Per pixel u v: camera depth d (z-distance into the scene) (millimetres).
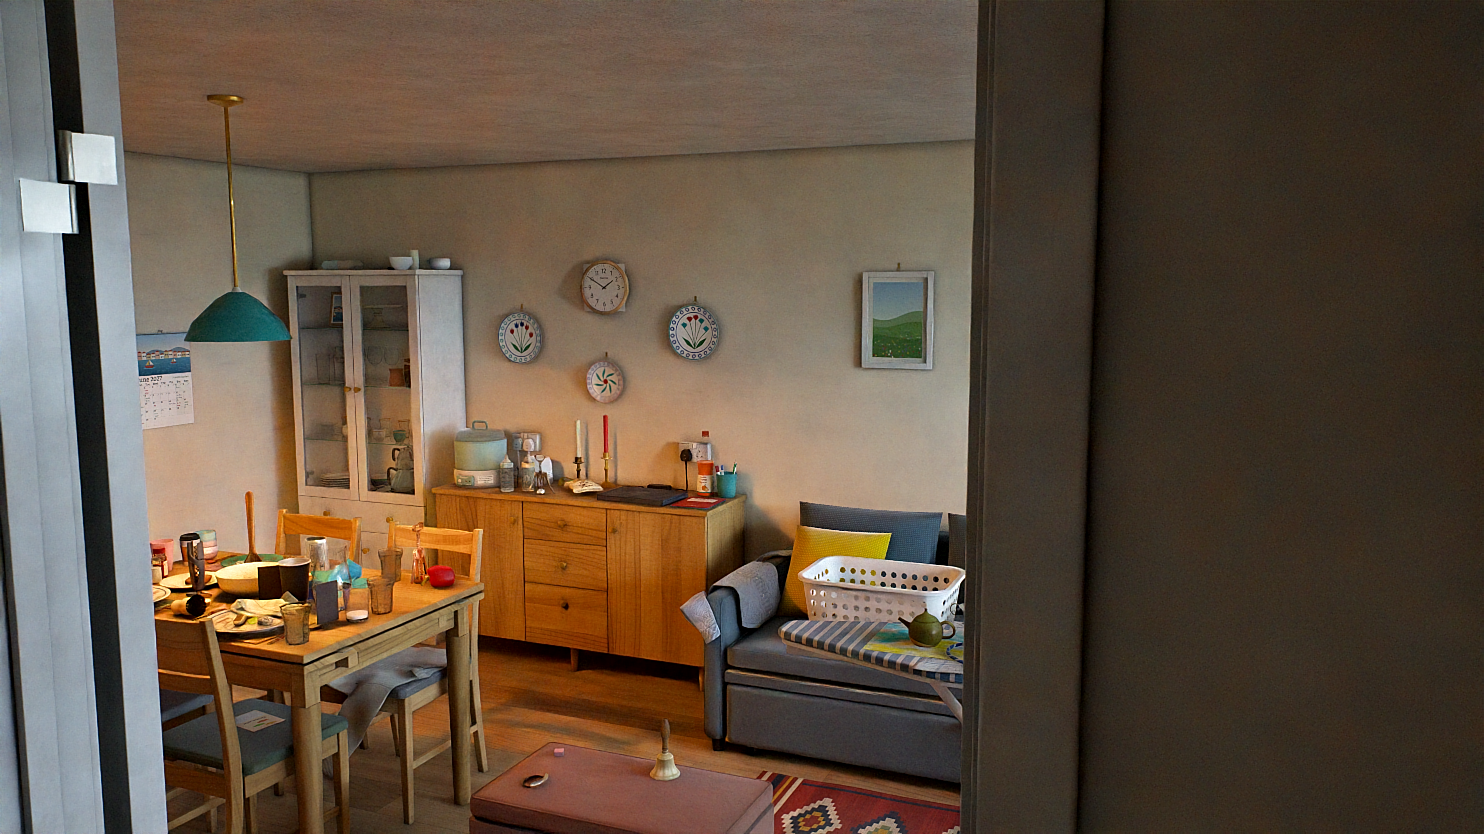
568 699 4744
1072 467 639
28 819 1108
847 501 4854
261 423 5605
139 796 1234
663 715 4566
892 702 3882
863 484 4817
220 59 2857
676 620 4777
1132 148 622
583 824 2848
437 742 4306
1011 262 640
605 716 4557
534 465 5117
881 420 4755
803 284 4824
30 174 1087
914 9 2336
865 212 4683
